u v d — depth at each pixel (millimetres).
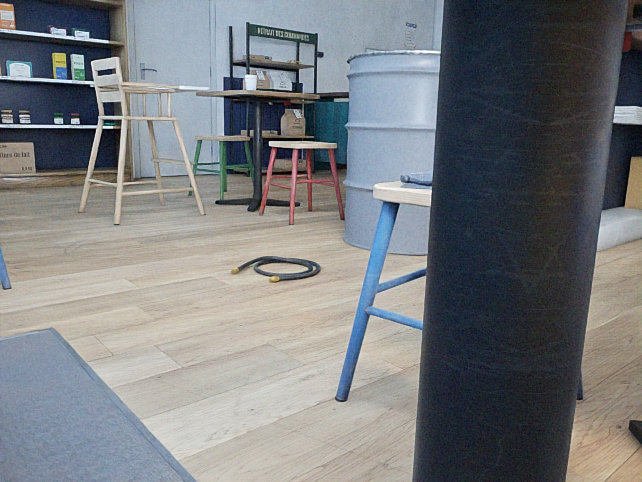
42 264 2110
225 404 1102
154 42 5141
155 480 858
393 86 2288
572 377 192
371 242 2467
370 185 2420
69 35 4631
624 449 978
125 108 2943
